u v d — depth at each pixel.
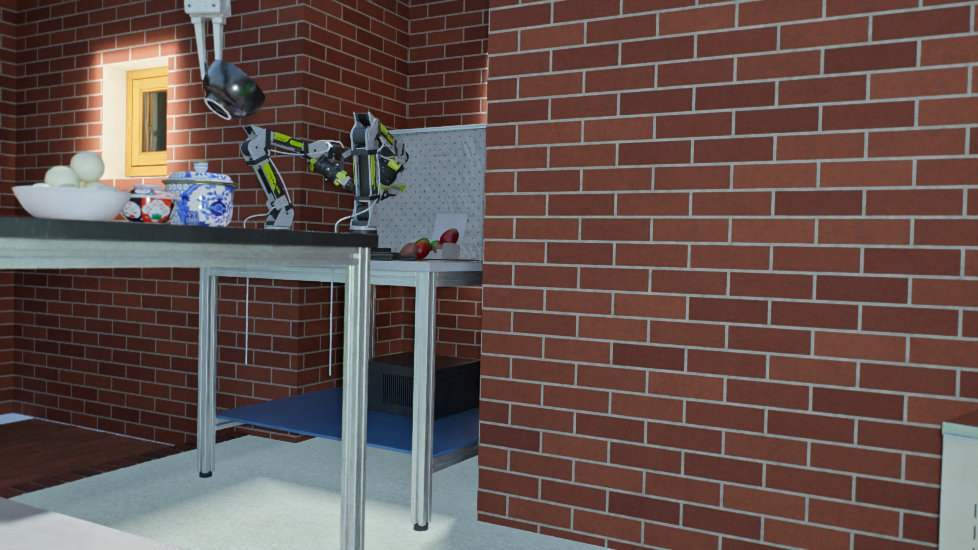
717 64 2.216
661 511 2.305
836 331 2.078
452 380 3.124
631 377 2.344
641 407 2.331
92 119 4.217
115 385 4.150
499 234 2.549
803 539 2.122
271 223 2.872
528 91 2.495
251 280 3.682
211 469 3.018
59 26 4.343
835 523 2.084
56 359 4.386
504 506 2.551
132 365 4.085
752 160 2.174
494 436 2.566
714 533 2.234
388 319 4.169
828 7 2.079
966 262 1.937
